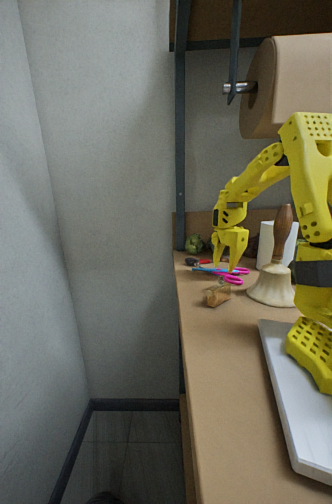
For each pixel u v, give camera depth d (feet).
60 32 1.807
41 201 2.029
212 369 0.602
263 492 0.343
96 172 2.148
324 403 0.442
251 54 1.815
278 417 0.462
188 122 1.987
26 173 1.821
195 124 1.990
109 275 2.501
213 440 0.421
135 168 2.126
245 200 1.114
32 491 1.805
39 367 1.939
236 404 0.495
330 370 0.469
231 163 2.085
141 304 2.610
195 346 0.703
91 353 2.870
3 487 1.499
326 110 1.125
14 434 1.614
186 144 2.045
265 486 0.350
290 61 1.081
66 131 2.041
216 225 1.210
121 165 2.121
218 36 1.595
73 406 2.590
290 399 0.454
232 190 1.041
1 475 1.484
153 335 2.748
